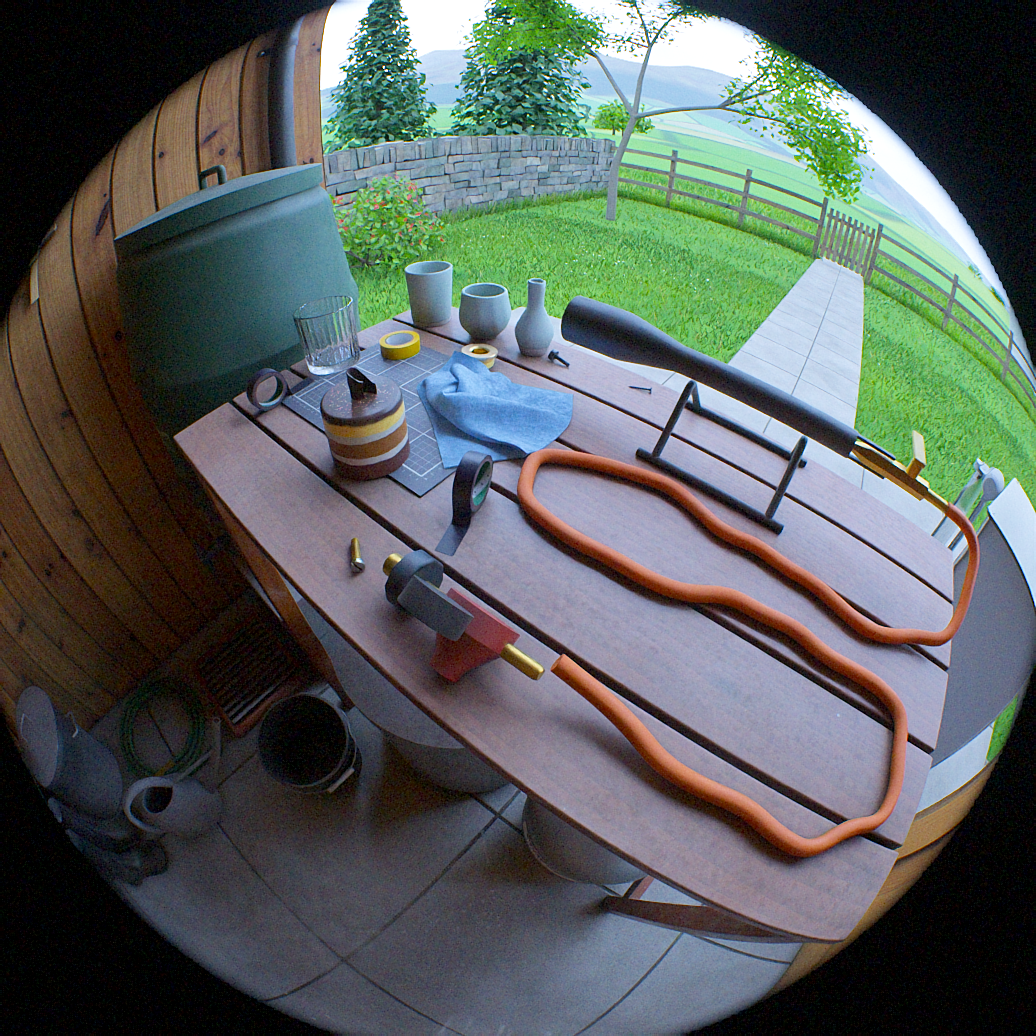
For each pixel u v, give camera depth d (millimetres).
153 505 1033
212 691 1152
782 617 353
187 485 813
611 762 292
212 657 1227
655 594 387
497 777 945
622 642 357
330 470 484
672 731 306
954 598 702
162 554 1117
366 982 672
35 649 766
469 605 308
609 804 271
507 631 311
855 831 220
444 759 769
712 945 739
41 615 778
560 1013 629
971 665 634
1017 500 610
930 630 347
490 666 342
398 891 877
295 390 590
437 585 372
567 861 640
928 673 314
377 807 1029
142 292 506
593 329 497
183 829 807
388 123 10399
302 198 584
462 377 531
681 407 486
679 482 483
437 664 317
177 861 803
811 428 404
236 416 557
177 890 729
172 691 1161
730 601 370
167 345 568
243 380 651
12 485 607
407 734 672
